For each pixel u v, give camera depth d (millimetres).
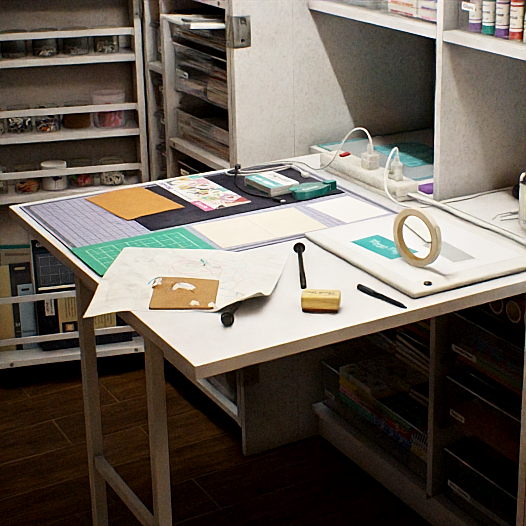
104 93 3125
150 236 2123
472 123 2323
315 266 1987
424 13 2337
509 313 2253
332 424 2860
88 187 3103
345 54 2725
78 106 3008
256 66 2608
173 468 2817
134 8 2967
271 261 2009
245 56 2587
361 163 2428
